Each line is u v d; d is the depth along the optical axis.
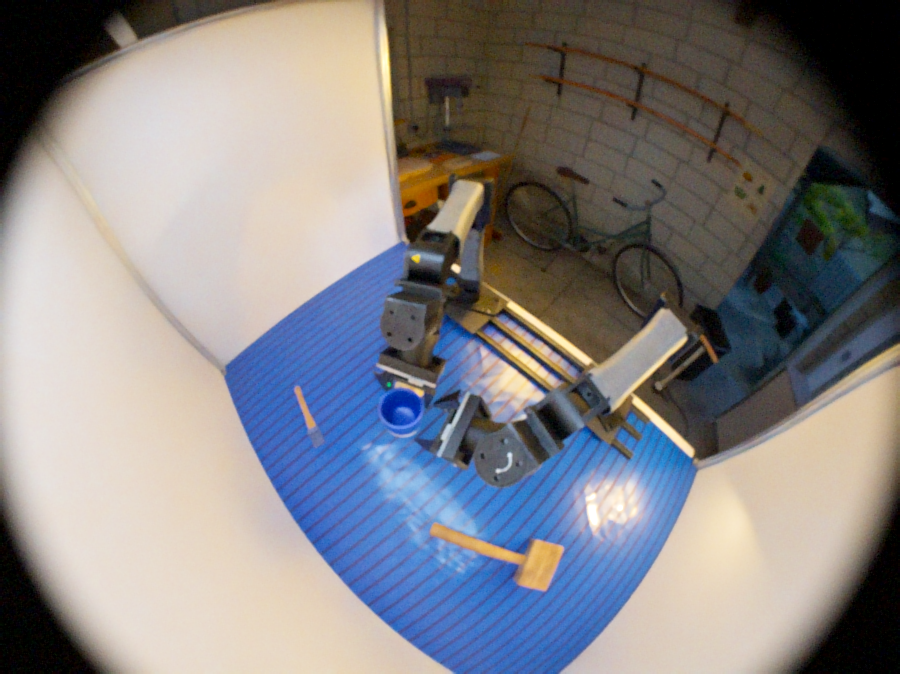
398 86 1.270
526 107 1.645
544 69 1.248
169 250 0.429
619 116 1.194
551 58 1.126
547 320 1.932
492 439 0.273
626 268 2.064
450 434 0.364
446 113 1.497
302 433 0.682
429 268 0.368
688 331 0.284
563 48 0.894
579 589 0.449
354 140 0.661
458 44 1.178
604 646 0.296
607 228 1.965
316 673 0.144
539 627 0.399
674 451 0.623
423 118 1.617
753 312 2.123
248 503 0.421
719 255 1.266
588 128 1.450
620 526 0.530
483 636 0.397
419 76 1.289
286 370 0.789
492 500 0.598
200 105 0.247
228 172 0.448
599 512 0.559
